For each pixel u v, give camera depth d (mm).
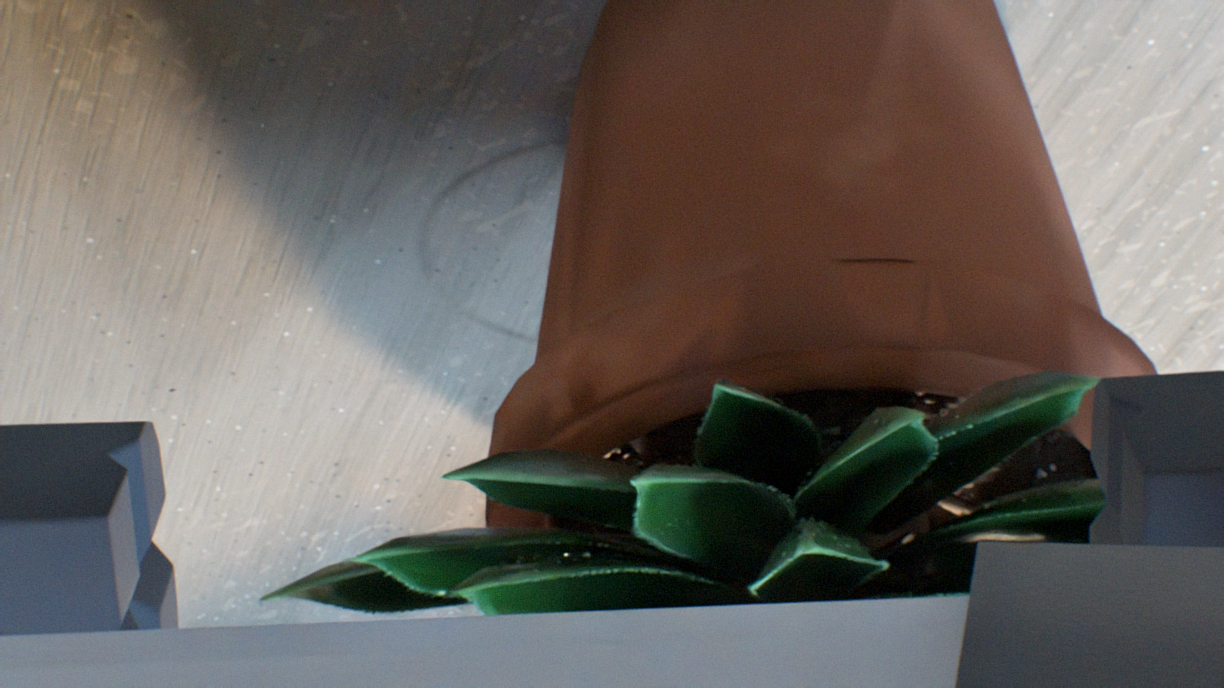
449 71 484
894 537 420
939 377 395
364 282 535
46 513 157
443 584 384
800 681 115
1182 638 109
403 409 572
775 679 115
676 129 433
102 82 484
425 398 569
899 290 396
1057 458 429
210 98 489
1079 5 473
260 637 122
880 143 422
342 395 567
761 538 396
